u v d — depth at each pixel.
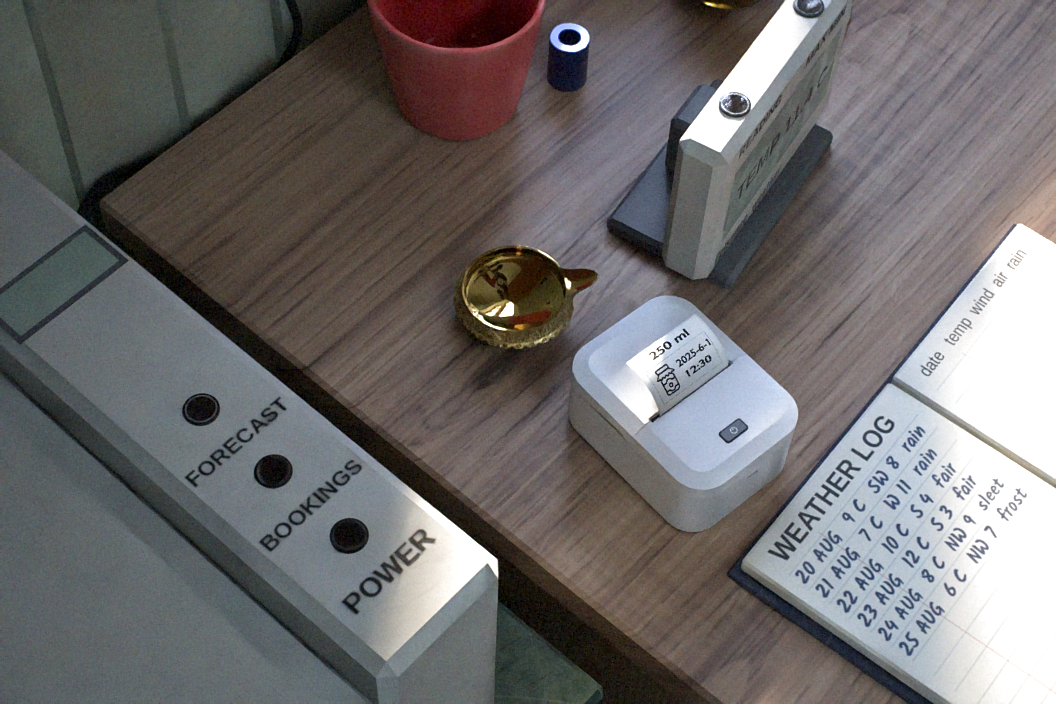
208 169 1.067
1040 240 1.045
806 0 0.991
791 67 0.967
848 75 1.132
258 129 1.086
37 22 0.954
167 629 0.717
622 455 0.940
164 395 0.740
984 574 0.917
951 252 1.053
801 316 1.022
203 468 0.720
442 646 0.700
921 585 0.912
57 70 0.989
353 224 1.047
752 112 0.945
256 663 0.710
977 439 0.964
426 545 0.705
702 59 1.134
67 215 0.791
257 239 1.038
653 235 1.036
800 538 0.925
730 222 0.997
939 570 0.917
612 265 1.038
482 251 1.040
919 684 0.881
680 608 0.914
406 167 1.074
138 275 0.774
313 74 1.114
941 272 1.045
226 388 0.743
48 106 1.012
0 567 0.730
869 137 1.103
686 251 0.995
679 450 0.908
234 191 1.058
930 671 0.885
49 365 0.746
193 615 0.721
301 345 0.997
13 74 0.962
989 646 0.894
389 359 0.994
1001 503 0.942
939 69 1.138
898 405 0.975
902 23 1.161
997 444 0.964
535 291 1.006
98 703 0.698
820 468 0.950
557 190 1.068
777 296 1.030
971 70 1.139
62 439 0.766
